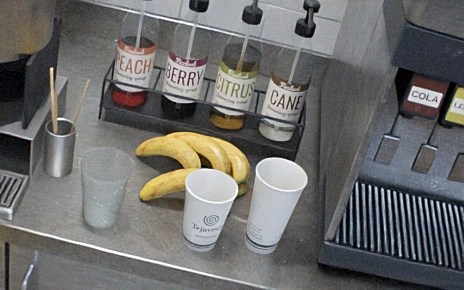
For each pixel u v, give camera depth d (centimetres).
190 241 131.7
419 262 131.5
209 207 125.1
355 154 120.9
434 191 147.3
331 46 184.0
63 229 130.1
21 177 135.4
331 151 145.8
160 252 130.7
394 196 145.3
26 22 124.1
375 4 132.9
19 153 143.7
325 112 166.4
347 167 125.2
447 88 111.5
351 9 161.6
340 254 131.8
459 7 102.5
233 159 145.8
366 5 142.7
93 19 182.4
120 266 130.1
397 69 110.6
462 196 147.2
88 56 177.0
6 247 136.2
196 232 129.7
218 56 184.8
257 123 161.4
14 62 148.1
